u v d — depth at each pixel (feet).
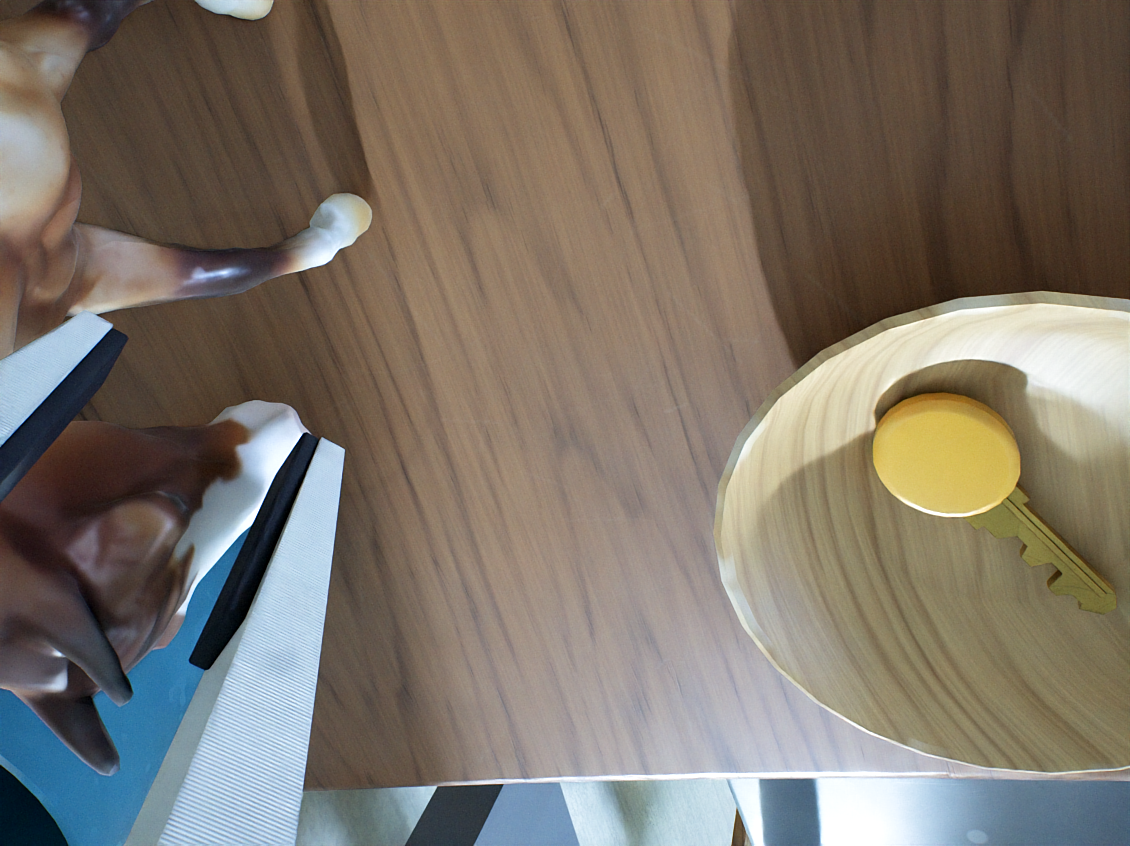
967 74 0.648
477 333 0.821
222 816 0.256
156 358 0.913
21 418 0.323
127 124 0.808
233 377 0.903
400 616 0.994
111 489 0.385
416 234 0.792
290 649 0.311
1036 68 0.638
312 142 0.777
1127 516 0.730
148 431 0.433
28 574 0.347
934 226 0.695
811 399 0.698
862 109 0.671
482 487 0.895
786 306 0.747
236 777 0.267
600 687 0.974
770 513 0.757
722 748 0.972
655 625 0.921
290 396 0.898
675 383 0.799
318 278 0.833
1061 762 0.756
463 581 0.952
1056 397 0.701
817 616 0.791
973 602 0.792
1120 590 0.752
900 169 0.683
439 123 0.745
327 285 0.834
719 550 0.740
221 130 0.791
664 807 3.242
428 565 0.953
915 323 0.623
